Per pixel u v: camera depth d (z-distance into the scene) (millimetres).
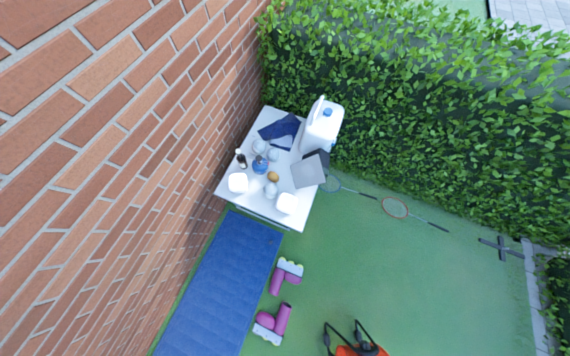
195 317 1326
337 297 1416
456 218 1743
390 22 931
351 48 812
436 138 1102
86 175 466
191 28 596
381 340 1315
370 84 968
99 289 647
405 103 974
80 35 361
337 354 1158
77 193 464
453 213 1762
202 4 606
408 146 1253
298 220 973
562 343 1291
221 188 1037
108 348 829
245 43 943
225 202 1658
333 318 1362
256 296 1386
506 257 1557
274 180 1012
